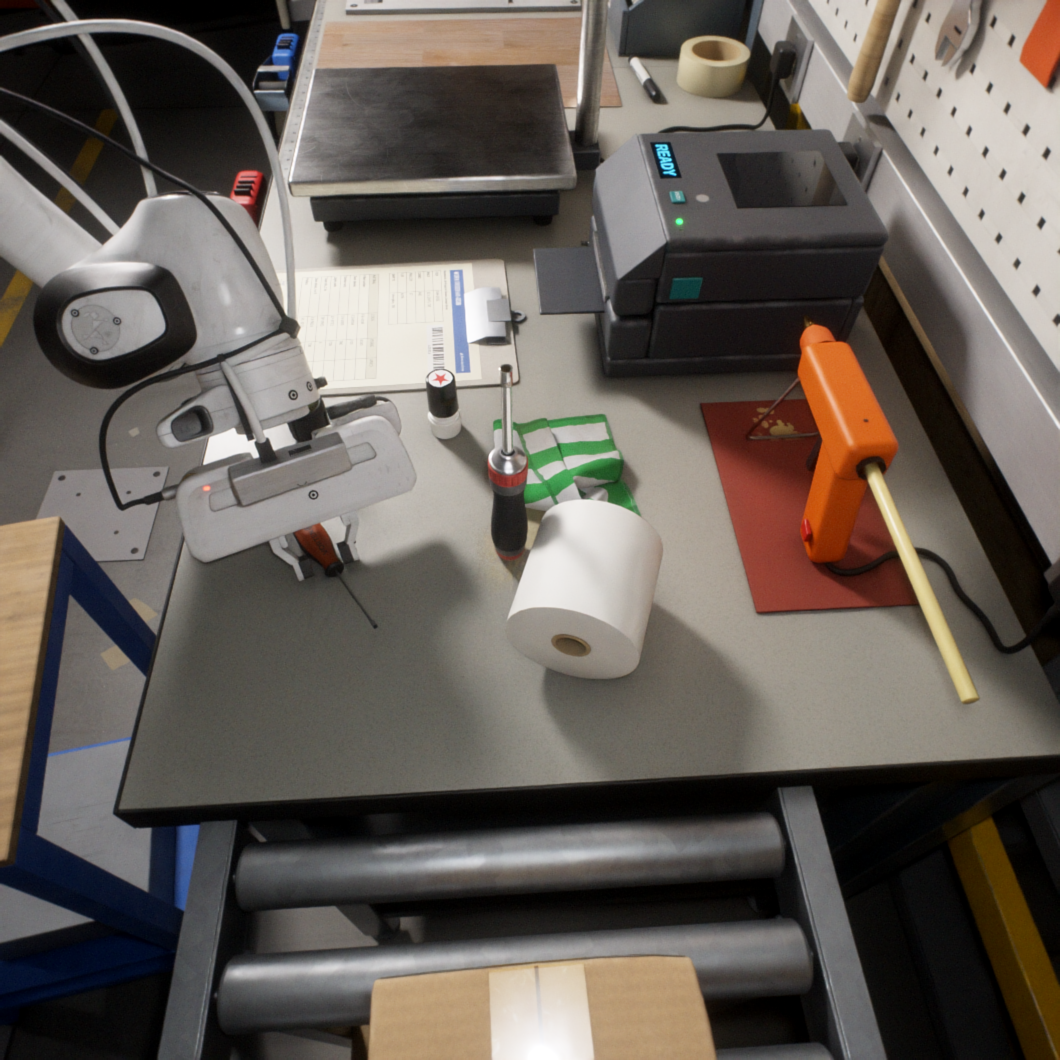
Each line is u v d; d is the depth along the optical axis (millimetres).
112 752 1240
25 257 640
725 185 769
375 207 985
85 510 1839
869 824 882
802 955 531
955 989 1188
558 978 384
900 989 1274
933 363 1111
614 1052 366
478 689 638
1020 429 673
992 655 660
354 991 517
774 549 720
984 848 901
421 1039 368
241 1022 513
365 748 608
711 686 641
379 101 1052
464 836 580
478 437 804
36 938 1098
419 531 733
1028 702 635
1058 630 1082
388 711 626
